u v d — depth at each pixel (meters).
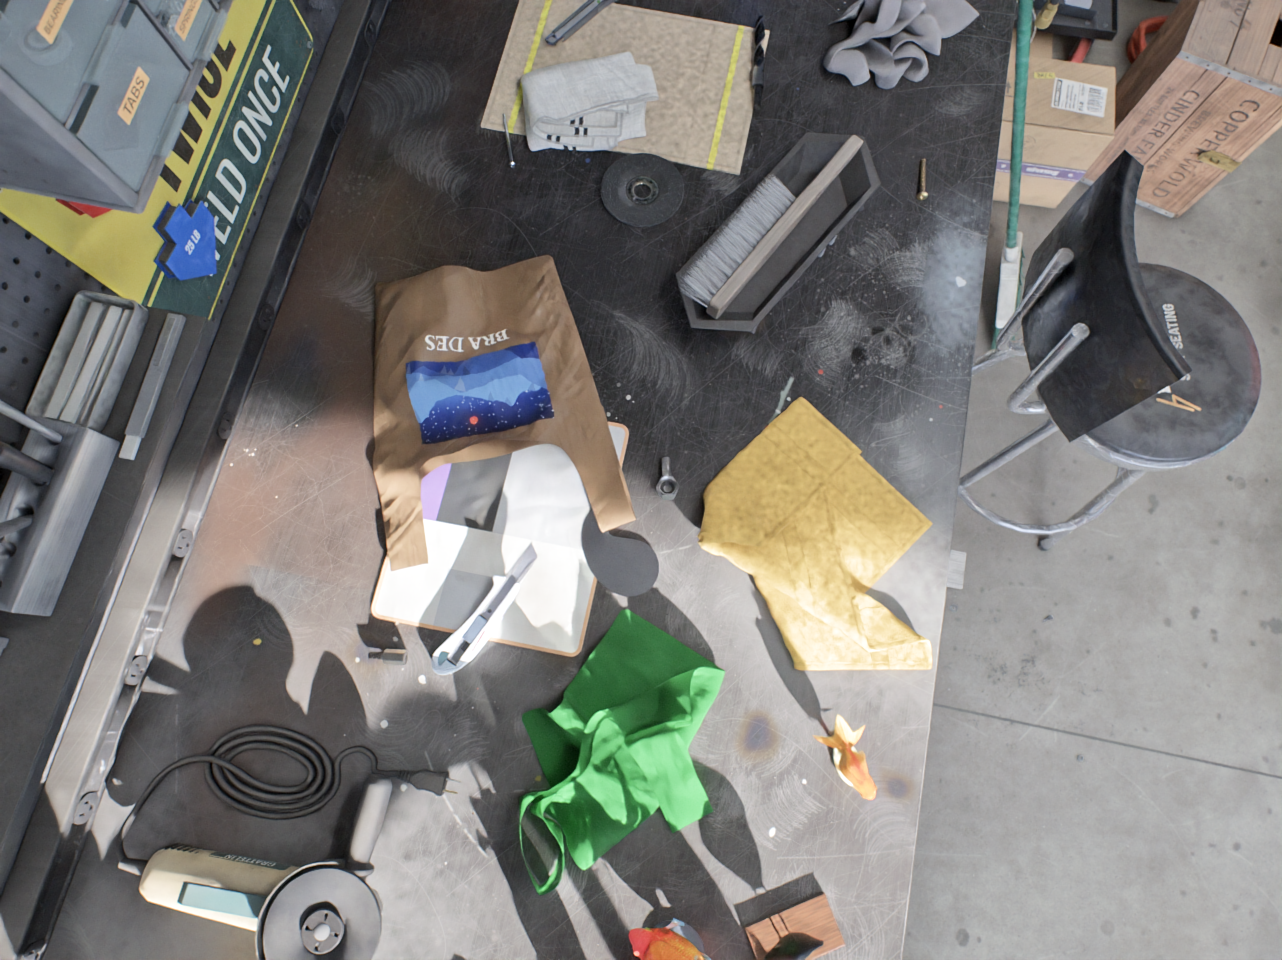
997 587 1.938
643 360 1.063
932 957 1.735
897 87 1.175
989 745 1.846
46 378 0.752
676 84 1.168
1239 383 1.284
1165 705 1.871
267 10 0.981
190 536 0.981
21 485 0.698
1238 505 1.994
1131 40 2.321
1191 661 1.897
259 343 1.044
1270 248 2.176
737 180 1.133
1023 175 2.092
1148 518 1.984
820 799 0.927
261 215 1.058
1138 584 1.942
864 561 0.993
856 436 1.039
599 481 1.013
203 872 0.848
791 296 1.088
